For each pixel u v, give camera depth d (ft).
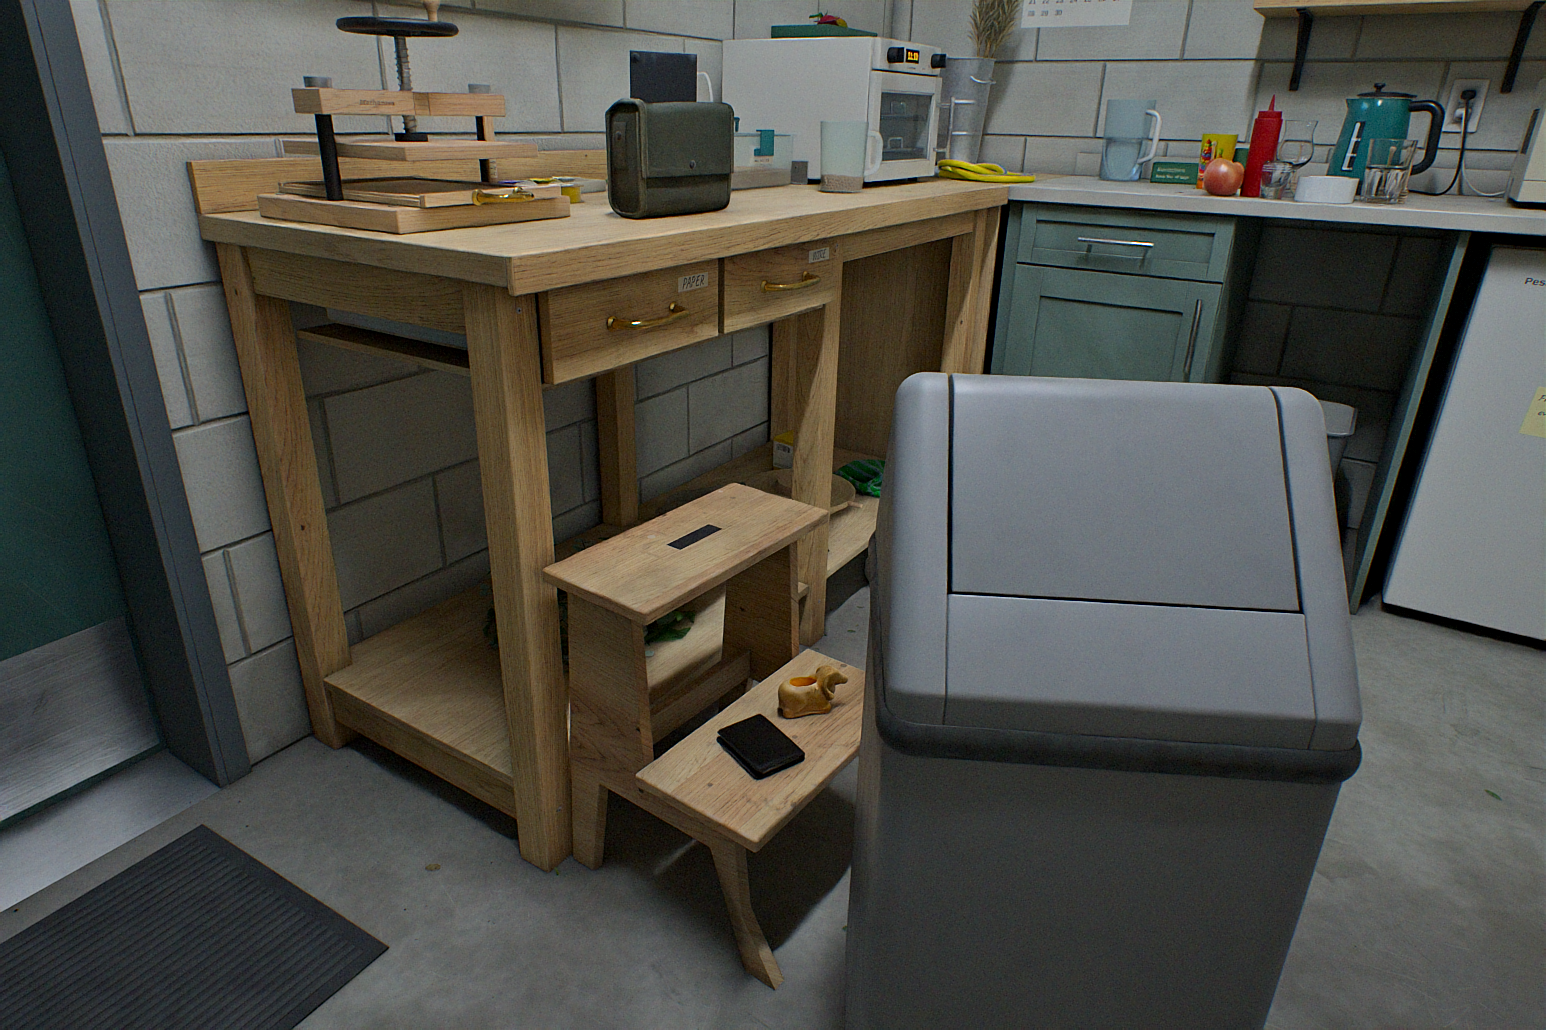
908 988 2.652
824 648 6.521
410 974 4.005
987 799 2.378
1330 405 7.798
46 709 4.721
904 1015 2.694
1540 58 6.965
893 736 2.325
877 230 6.021
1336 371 8.313
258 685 5.146
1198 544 2.359
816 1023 3.831
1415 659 6.556
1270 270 8.342
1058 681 2.268
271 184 4.535
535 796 4.391
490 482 3.832
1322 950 4.225
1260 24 7.817
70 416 4.522
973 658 2.295
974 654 2.298
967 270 7.542
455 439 5.920
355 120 4.883
